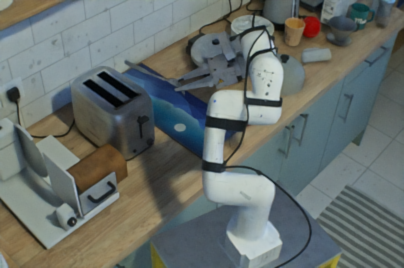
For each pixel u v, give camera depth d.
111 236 1.404
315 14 2.277
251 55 1.262
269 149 1.906
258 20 2.080
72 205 1.401
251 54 1.293
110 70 1.624
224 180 1.222
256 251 1.325
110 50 1.818
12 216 1.437
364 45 2.116
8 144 1.431
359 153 2.931
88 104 1.533
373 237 2.506
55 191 1.448
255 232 1.312
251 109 1.198
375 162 2.883
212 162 1.211
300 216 1.502
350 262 2.401
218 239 1.431
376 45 2.129
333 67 1.994
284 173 2.180
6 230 1.401
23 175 1.520
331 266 1.453
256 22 2.082
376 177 2.801
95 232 1.412
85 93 1.541
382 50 2.373
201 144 1.664
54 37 1.590
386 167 2.858
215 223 1.476
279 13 2.119
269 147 1.895
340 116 2.340
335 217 2.594
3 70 1.503
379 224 2.565
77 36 1.663
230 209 1.514
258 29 1.336
